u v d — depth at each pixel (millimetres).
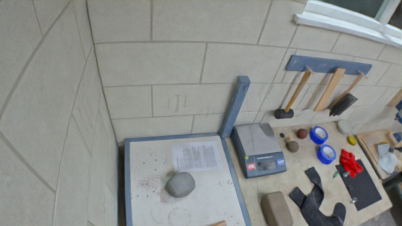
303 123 1348
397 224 1779
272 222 853
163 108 971
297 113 1239
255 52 831
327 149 1201
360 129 1686
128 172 955
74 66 480
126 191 894
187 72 842
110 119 954
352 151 1261
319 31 800
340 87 1132
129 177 940
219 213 898
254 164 1030
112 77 778
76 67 496
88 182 540
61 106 398
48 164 320
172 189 870
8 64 212
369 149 1602
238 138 1111
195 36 725
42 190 285
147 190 915
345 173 1093
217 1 639
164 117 1020
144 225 811
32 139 274
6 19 196
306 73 906
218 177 1015
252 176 1010
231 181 1011
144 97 894
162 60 773
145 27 658
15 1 209
